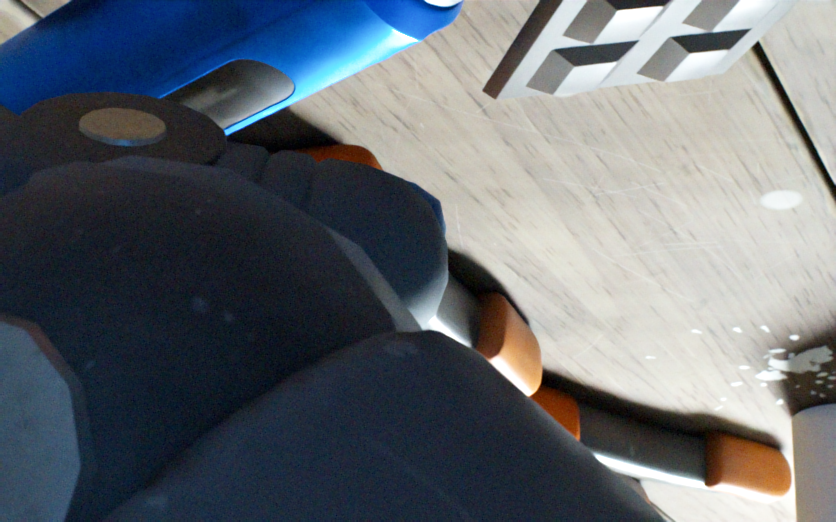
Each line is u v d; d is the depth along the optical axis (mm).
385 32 282
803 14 345
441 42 366
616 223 451
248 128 409
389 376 60
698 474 613
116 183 66
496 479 58
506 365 495
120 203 64
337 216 137
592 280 490
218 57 294
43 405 58
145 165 71
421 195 151
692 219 446
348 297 66
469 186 434
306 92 302
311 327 63
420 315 142
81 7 317
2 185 67
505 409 63
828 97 378
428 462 57
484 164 421
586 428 581
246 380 60
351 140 413
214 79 298
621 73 347
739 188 427
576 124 399
